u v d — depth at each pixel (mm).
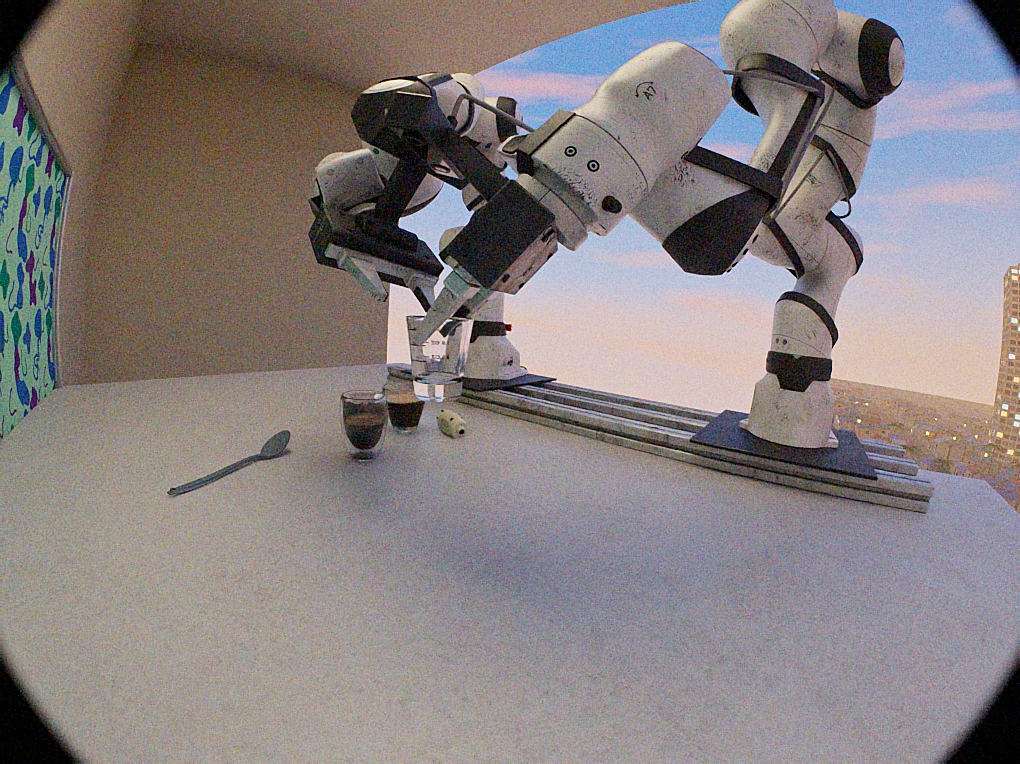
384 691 168
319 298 2085
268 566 260
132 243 1242
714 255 304
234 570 242
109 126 962
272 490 389
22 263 344
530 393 912
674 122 230
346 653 192
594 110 237
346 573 275
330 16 1230
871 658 149
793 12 226
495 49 1607
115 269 1197
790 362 521
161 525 265
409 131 239
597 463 573
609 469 550
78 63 402
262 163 1672
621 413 765
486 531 368
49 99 332
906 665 127
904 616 174
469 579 290
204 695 124
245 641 177
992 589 141
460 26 1412
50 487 235
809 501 418
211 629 175
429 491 446
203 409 641
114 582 171
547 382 1036
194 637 162
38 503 200
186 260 1479
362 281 325
